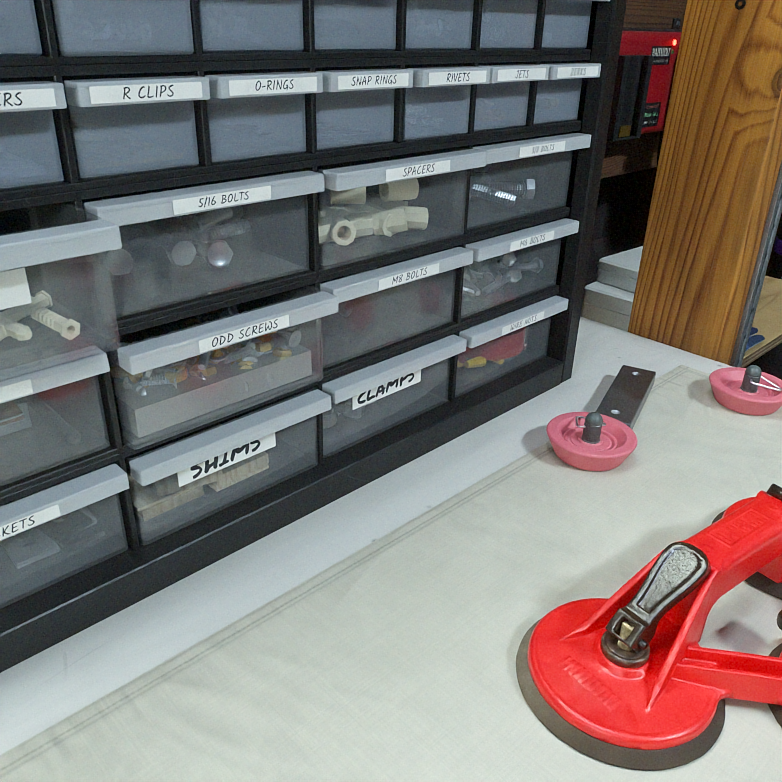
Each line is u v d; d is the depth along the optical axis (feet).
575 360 2.087
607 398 1.783
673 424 1.760
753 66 1.809
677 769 0.941
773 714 1.015
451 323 1.602
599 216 4.139
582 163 1.703
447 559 1.300
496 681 1.062
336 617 1.168
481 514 1.421
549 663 1.043
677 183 2.038
